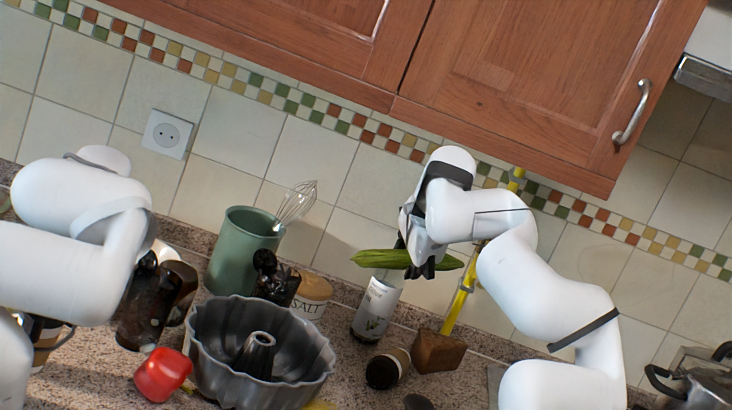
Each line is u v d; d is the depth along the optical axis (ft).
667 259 7.139
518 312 4.301
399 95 5.619
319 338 6.142
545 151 5.724
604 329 4.394
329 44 5.502
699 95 6.703
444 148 5.145
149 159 6.858
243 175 6.900
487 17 5.467
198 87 6.678
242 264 6.566
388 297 6.704
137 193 3.884
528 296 4.283
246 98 6.705
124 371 5.650
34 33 6.552
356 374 6.501
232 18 5.452
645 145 6.827
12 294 3.522
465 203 4.982
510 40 5.498
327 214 7.005
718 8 5.571
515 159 5.744
